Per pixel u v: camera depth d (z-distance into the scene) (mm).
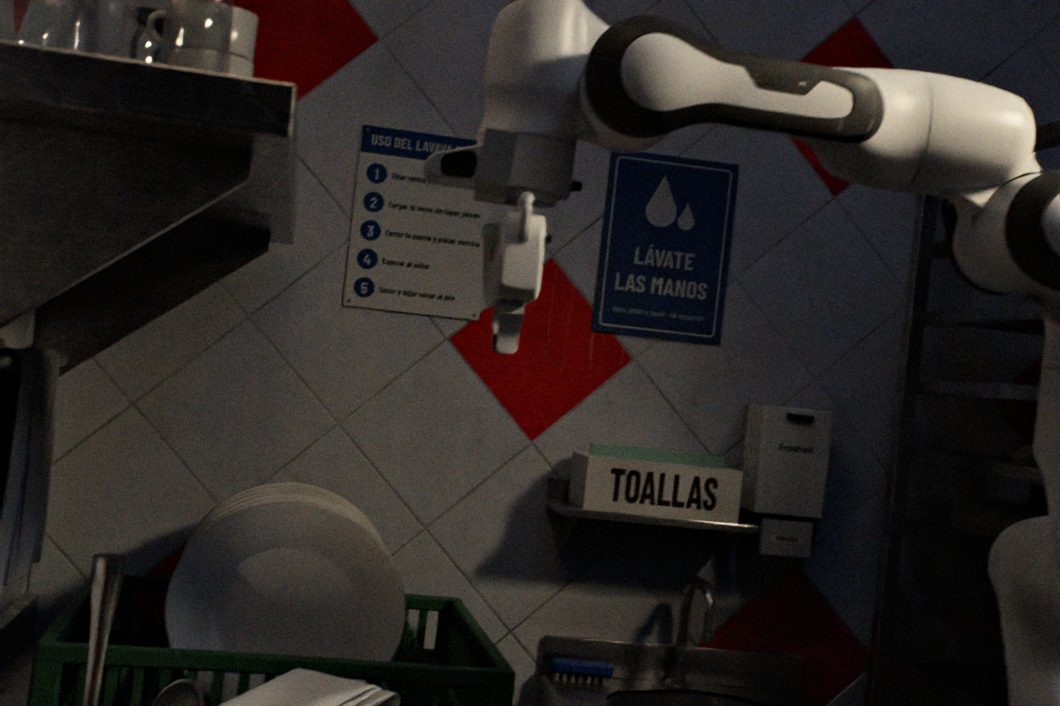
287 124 1055
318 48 2147
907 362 2209
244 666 1568
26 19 1641
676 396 2236
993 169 1329
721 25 2250
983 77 2322
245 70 1556
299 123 2142
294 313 2139
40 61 1027
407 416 2167
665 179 2230
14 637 1883
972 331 2318
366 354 2157
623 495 2079
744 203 2255
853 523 2283
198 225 1914
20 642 1934
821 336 2276
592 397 2214
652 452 2137
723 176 2245
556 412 2204
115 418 2098
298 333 2140
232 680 1649
